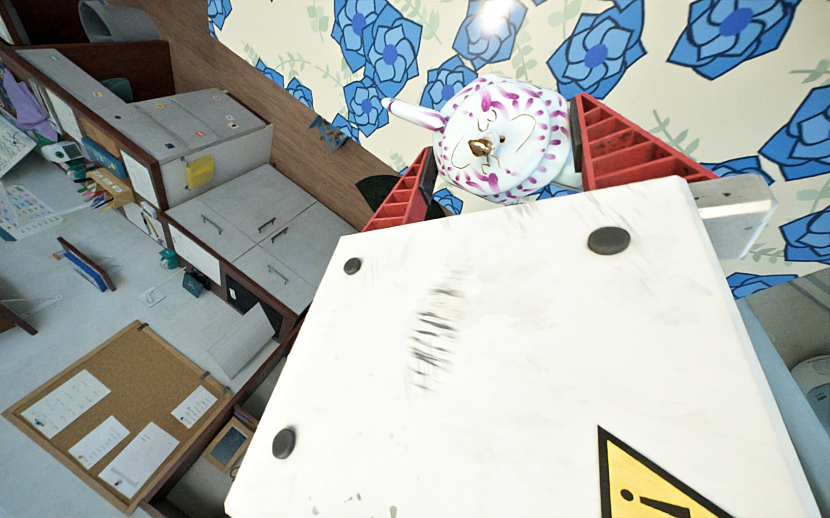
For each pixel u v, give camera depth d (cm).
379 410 5.7
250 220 144.9
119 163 120.2
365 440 5.5
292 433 6.3
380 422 5.6
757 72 26.0
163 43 160.6
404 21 36.0
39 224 140.9
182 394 125.1
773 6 23.8
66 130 126.6
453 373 5.4
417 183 13.4
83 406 110.8
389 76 40.6
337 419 6.1
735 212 6.2
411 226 8.5
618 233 5.1
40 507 94.6
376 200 159.1
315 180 172.3
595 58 30.2
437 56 36.6
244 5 44.3
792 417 40.9
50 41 166.0
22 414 103.5
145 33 156.8
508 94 10.8
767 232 31.9
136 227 156.4
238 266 128.3
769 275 34.0
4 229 134.0
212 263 131.6
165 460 111.5
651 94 29.9
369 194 158.9
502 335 5.3
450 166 12.8
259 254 136.0
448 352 5.7
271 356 118.4
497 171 11.7
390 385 5.9
